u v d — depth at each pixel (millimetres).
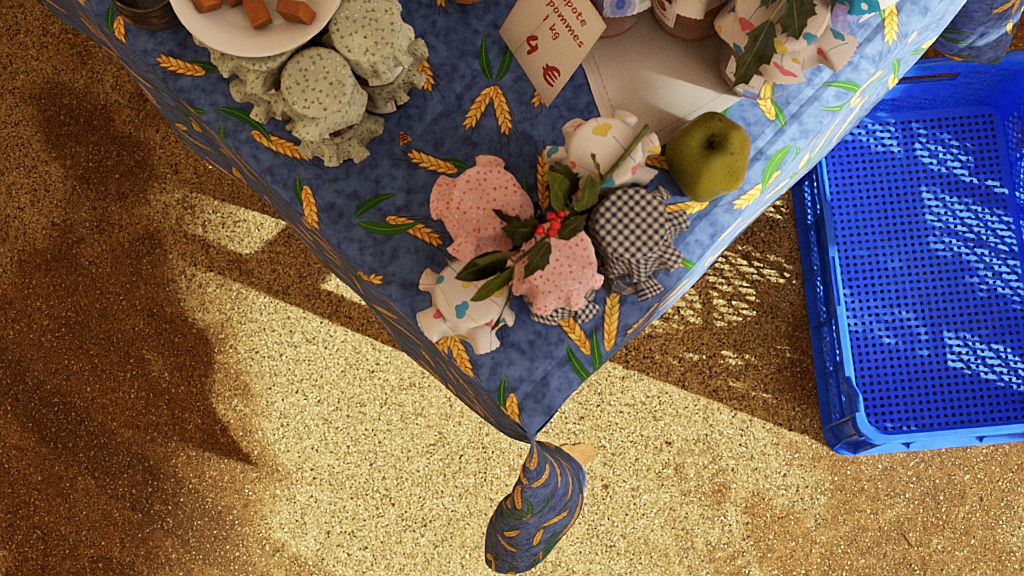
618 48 1407
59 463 2087
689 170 1318
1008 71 2056
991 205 2147
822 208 1970
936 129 2174
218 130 1396
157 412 2102
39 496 2077
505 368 1340
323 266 2146
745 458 2077
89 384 2112
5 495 2078
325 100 1216
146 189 2175
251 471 2081
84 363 2119
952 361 2104
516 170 1382
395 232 1370
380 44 1226
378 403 2100
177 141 2191
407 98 1332
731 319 2121
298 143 1391
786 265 2138
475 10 1418
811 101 1394
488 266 1165
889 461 2073
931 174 2159
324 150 1316
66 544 2062
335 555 2054
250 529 2063
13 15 2239
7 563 2057
